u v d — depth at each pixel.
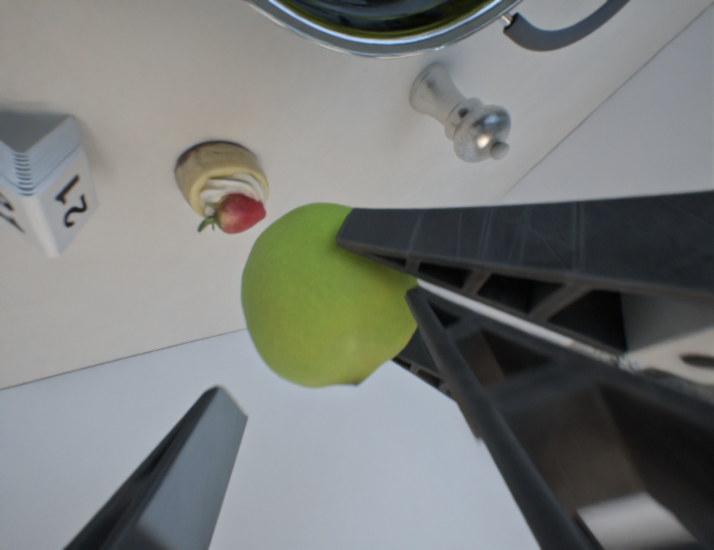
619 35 0.489
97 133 0.248
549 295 0.067
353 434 0.589
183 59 0.237
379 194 0.485
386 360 0.102
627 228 0.062
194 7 0.220
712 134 0.548
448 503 0.604
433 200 0.592
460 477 0.652
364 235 0.085
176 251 0.371
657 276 0.055
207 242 0.383
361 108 0.342
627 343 0.072
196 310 0.486
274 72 0.271
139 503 0.056
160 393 0.485
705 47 0.555
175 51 0.232
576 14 0.409
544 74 0.466
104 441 0.428
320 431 0.562
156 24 0.218
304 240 0.094
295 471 0.504
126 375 0.481
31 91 0.219
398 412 0.673
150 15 0.214
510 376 0.053
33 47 0.206
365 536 0.501
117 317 0.414
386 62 0.316
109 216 0.302
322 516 0.488
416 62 0.335
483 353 0.054
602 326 0.074
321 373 0.091
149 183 0.293
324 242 0.093
